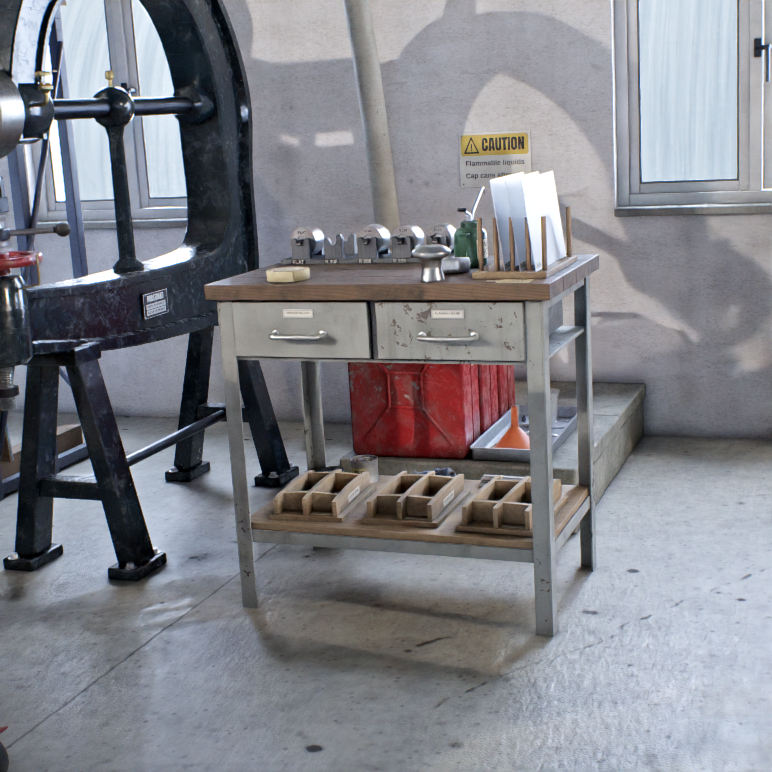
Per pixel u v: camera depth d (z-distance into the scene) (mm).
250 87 4806
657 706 2534
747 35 4203
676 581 3175
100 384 3407
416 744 2438
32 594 3339
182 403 4264
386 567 3387
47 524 3565
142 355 5231
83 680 2804
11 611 3230
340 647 2899
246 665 2832
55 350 3267
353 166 4728
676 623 2924
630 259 4440
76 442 4759
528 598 3121
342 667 2794
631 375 4527
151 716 2616
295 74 4731
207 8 3963
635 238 4418
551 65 4393
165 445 3876
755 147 4258
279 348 2969
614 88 4361
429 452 3685
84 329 3405
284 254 4905
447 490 3110
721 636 2841
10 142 3048
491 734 2460
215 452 4652
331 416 4984
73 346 3333
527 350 2765
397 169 4670
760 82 4208
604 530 3578
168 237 5069
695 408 4471
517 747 2405
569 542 3497
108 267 5198
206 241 4083
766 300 4307
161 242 5085
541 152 4470
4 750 2357
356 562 3438
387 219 4494
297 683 2728
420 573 3330
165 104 3810
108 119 3561
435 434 3667
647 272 4429
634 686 2625
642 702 2554
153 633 3039
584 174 4433
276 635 2986
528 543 2872
